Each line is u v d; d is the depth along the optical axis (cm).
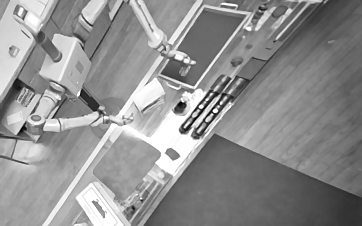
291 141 174.3
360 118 165.8
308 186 167.5
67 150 247.2
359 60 171.1
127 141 123.5
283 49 185.6
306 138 172.0
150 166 116.4
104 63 245.1
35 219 249.6
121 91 231.9
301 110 175.4
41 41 95.7
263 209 173.4
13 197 266.4
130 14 241.1
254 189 176.8
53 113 249.6
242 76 101.1
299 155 171.7
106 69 243.0
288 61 183.1
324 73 175.2
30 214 253.3
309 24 183.2
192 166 194.0
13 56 173.0
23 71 180.9
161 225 196.8
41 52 122.3
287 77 181.5
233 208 179.5
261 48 101.2
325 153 167.9
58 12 177.4
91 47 232.8
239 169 181.7
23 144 273.3
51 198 245.8
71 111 253.0
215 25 114.9
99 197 113.7
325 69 175.4
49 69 111.8
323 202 164.3
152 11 231.8
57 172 248.0
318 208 164.7
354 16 176.2
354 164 163.2
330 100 171.6
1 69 178.7
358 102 167.4
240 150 183.3
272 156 176.5
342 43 175.3
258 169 177.6
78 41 113.8
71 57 109.5
